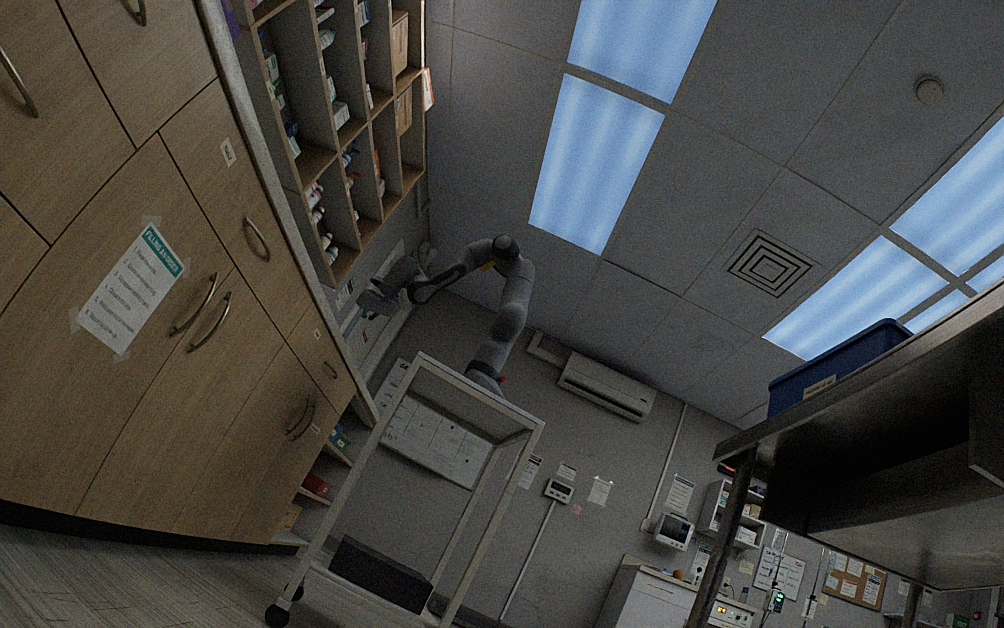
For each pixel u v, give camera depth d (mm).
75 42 399
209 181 778
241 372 1162
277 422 1477
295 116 1696
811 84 1702
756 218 2448
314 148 1792
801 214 2275
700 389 4199
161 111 596
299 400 1578
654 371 4286
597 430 4272
